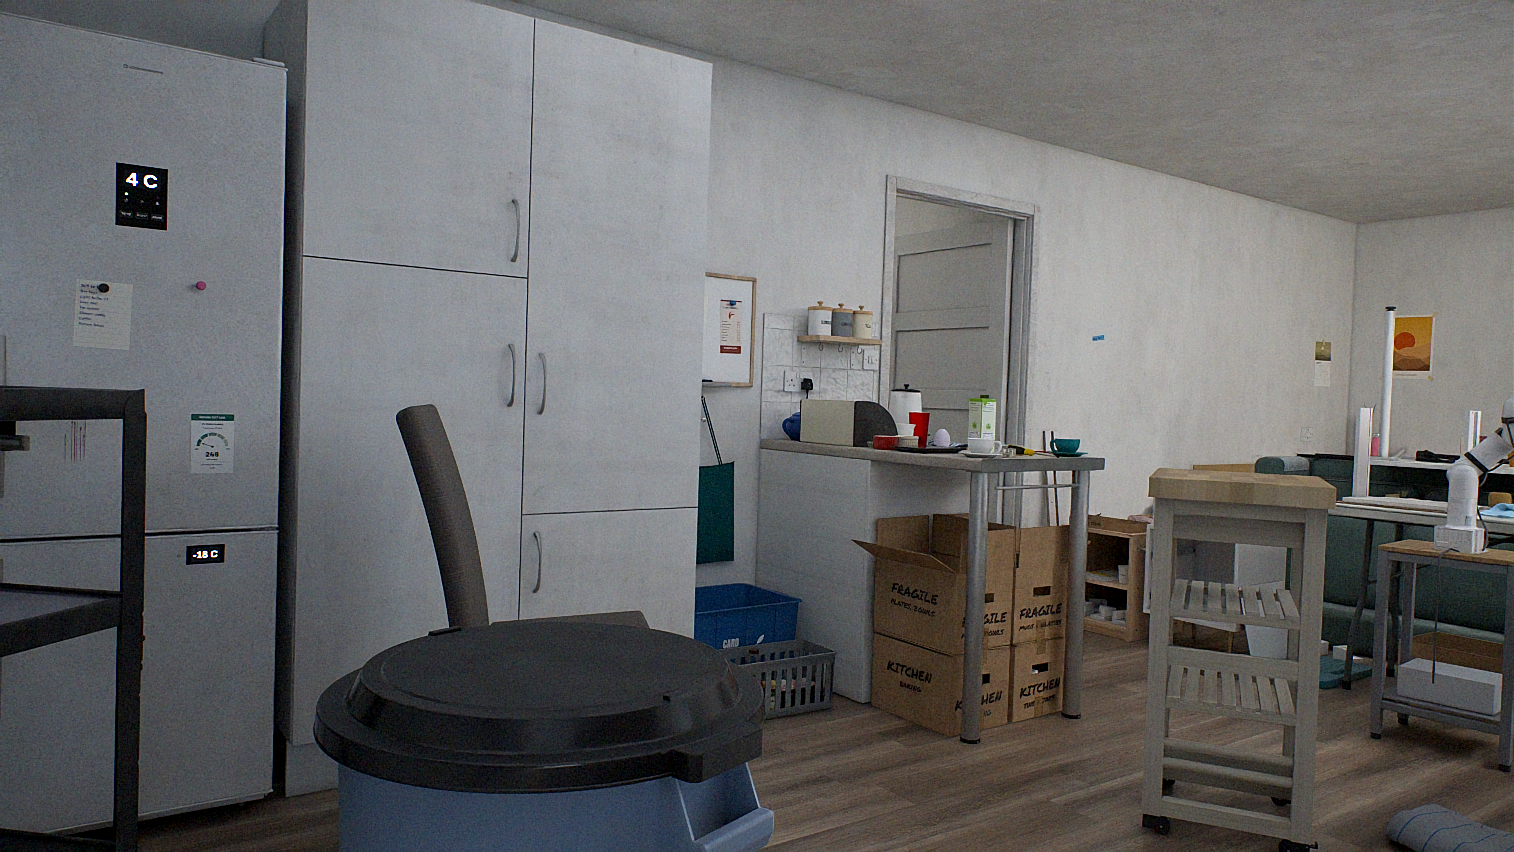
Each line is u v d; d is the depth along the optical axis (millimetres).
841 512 3717
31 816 2237
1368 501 3929
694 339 3241
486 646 1390
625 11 3519
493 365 2861
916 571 3427
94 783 2302
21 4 2695
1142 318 5617
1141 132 4846
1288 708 2508
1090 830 2608
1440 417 6565
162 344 2341
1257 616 2491
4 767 2205
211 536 2417
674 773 1119
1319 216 6691
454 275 2786
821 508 3811
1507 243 6279
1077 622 3524
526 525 2938
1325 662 4323
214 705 2435
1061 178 5169
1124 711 3638
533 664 1307
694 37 3753
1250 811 2535
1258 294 6299
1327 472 5171
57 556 2243
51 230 2212
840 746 3172
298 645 2595
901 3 3367
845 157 4343
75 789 2281
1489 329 6351
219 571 2429
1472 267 6429
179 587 2382
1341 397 6969
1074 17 3440
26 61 2175
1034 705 3532
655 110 3125
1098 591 5193
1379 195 6064
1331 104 4315
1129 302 5543
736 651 3557
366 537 2680
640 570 3163
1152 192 5621
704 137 3231
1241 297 6189
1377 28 3455
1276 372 6462
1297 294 6571
